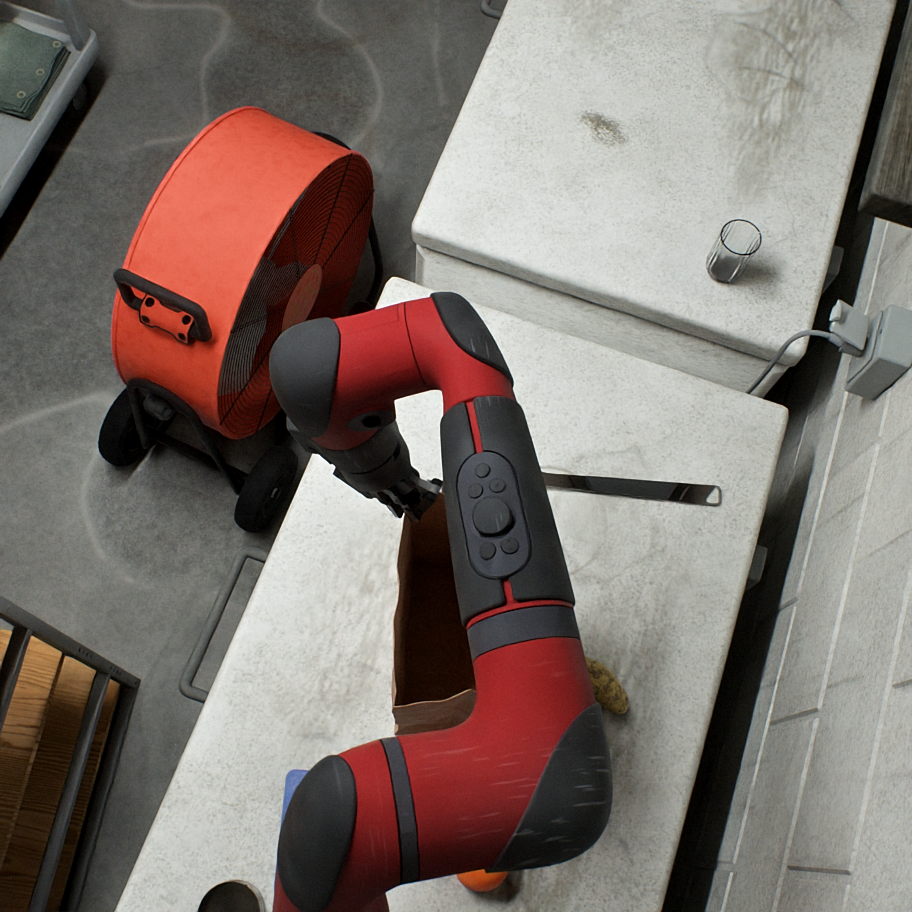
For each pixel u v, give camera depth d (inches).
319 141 80.68
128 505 96.51
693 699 58.99
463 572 33.04
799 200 70.93
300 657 58.74
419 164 110.93
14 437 98.25
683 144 72.06
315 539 61.13
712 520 62.73
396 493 44.94
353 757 29.57
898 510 52.12
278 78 113.88
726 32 75.63
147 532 95.72
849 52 75.55
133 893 54.16
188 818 55.54
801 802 51.29
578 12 75.61
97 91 112.15
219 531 96.08
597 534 62.07
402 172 110.48
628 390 65.42
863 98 74.18
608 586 61.01
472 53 116.32
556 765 29.52
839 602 55.81
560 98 72.90
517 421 34.86
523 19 75.14
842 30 76.22
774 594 68.65
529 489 33.63
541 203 69.85
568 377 65.53
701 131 72.51
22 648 63.32
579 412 64.74
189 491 97.26
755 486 63.61
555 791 29.24
